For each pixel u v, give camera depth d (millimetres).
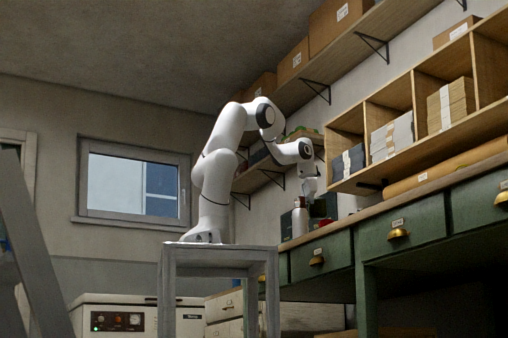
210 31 3717
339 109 3682
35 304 1118
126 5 3402
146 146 4630
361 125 3288
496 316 2492
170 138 4700
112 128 4449
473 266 2251
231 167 2163
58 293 1150
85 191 4327
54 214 4133
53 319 1134
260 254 2067
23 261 1119
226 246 2030
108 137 4423
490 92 2389
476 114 2343
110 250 4319
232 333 3478
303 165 2815
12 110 4065
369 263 2110
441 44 2607
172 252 1967
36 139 4116
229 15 3558
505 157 1576
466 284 2733
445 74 2744
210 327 3760
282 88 3788
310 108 3977
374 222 2068
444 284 2693
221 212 2188
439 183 1784
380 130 2877
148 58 3996
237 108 2300
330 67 3549
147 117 4616
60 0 3312
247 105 2386
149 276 4454
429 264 2172
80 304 3627
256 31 3743
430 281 2586
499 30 2389
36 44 3739
